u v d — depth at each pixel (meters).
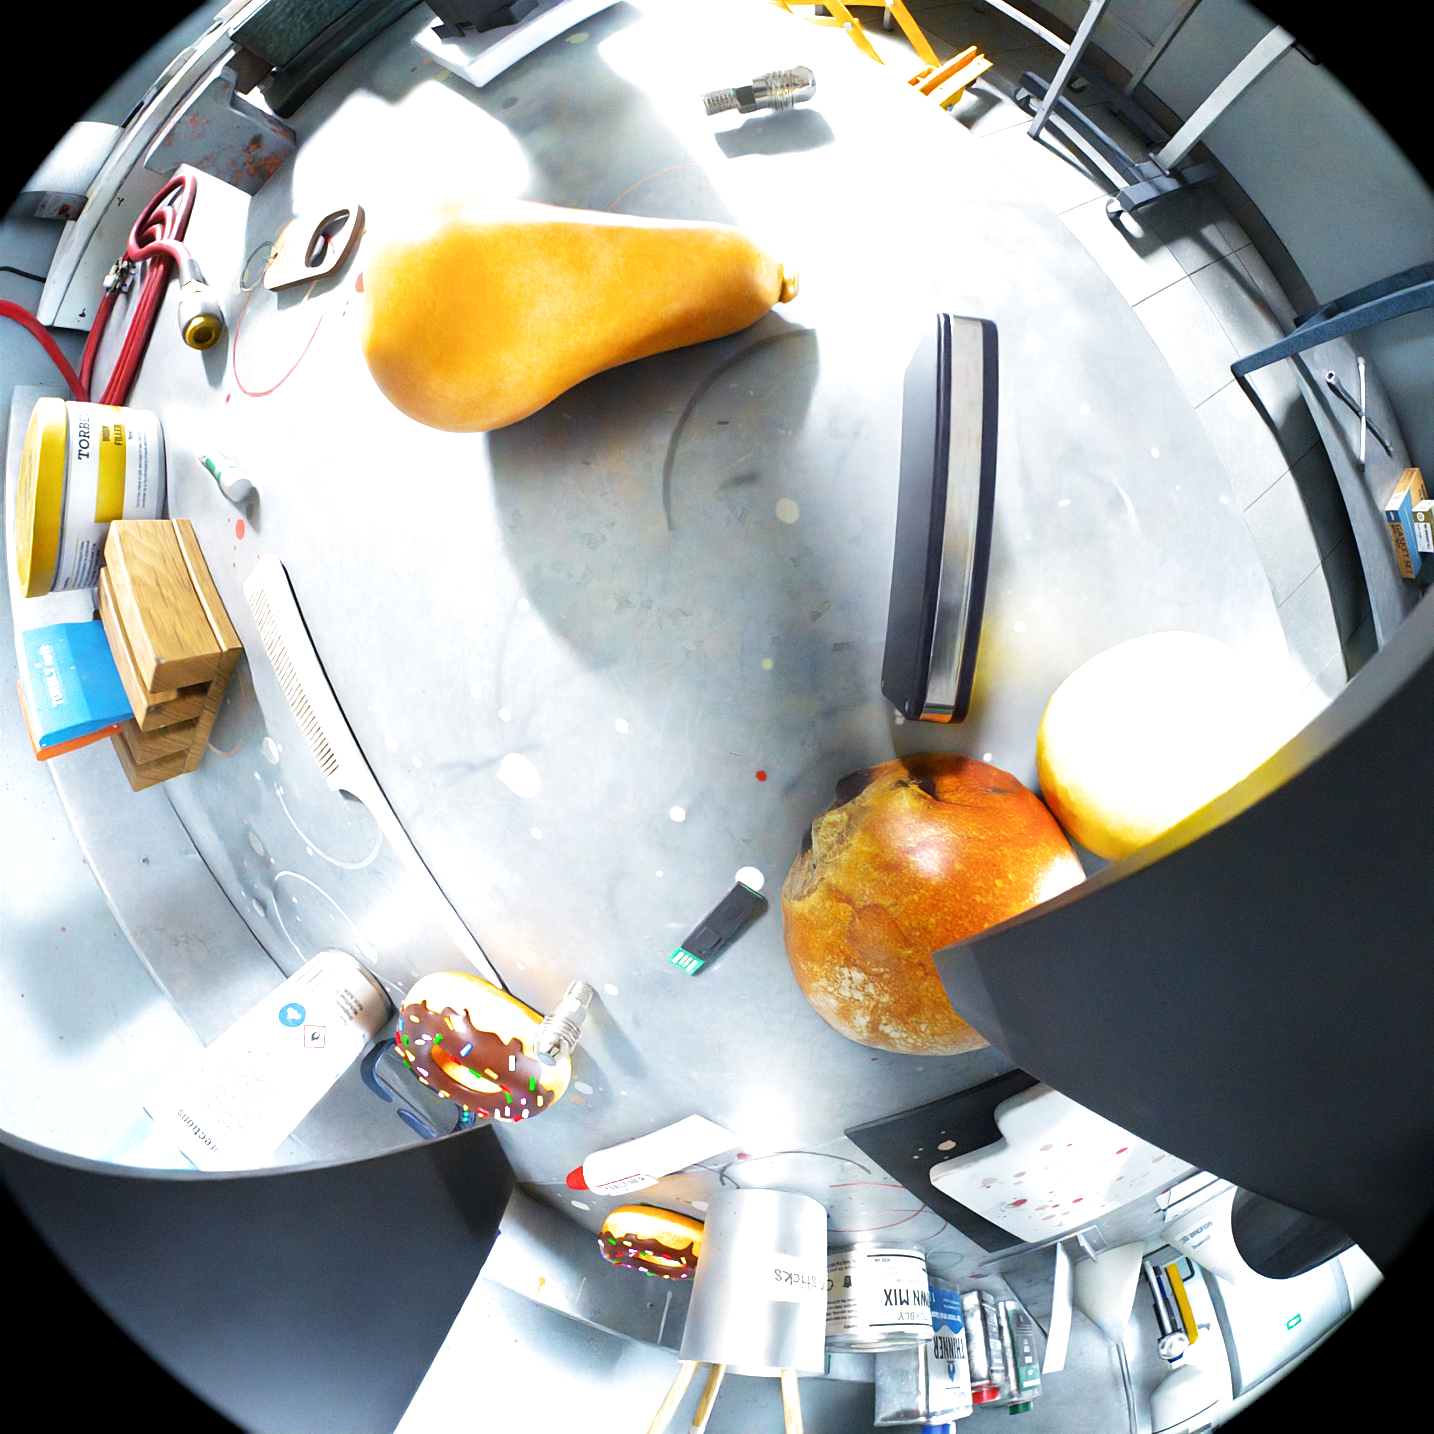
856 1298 0.195
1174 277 0.656
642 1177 0.199
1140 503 0.115
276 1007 0.166
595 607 0.148
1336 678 0.803
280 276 0.121
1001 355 0.112
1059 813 0.109
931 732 0.143
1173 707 0.079
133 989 0.150
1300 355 0.490
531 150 0.108
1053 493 0.120
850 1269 0.220
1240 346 0.662
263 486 0.155
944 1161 0.193
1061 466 0.117
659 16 0.082
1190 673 0.079
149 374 0.150
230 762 0.200
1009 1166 0.179
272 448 0.150
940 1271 0.255
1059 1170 0.178
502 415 0.105
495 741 0.166
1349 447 0.508
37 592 0.105
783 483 0.131
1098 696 0.097
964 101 0.610
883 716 0.144
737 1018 0.183
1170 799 0.079
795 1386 0.100
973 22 0.474
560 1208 0.280
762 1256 0.177
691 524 0.138
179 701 0.158
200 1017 0.174
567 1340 0.198
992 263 0.104
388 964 0.214
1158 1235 0.233
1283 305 0.573
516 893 0.183
